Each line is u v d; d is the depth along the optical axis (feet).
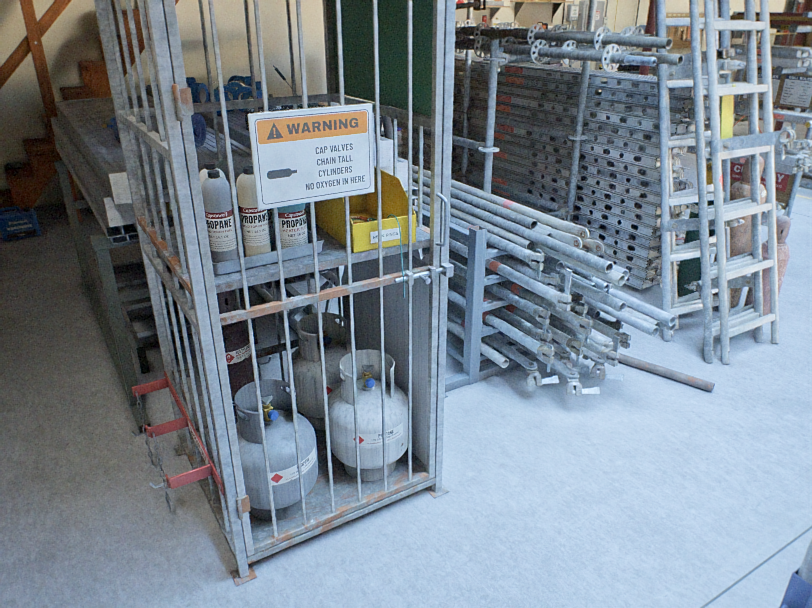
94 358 10.990
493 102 11.816
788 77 17.412
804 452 8.686
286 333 5.965
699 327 12.076
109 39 6.452
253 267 5.810
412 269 6.534
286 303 5.820
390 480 7.824
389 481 7.807
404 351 7.827
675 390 10.098
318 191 5.562
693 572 6.844
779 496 7.905
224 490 6.284
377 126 5.672
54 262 15.094
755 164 10.834
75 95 16.876
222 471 6.125
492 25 24.969
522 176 15.573
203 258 5.242
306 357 8.338
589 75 13.111
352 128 5.513
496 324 9.984
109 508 7.709
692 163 24.652
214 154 8.217
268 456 6.679
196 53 20.017
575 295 9.724
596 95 13.077
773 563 6.949
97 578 6.760
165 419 9.377
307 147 5.357
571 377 9.443
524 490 8.016
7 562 6.945
